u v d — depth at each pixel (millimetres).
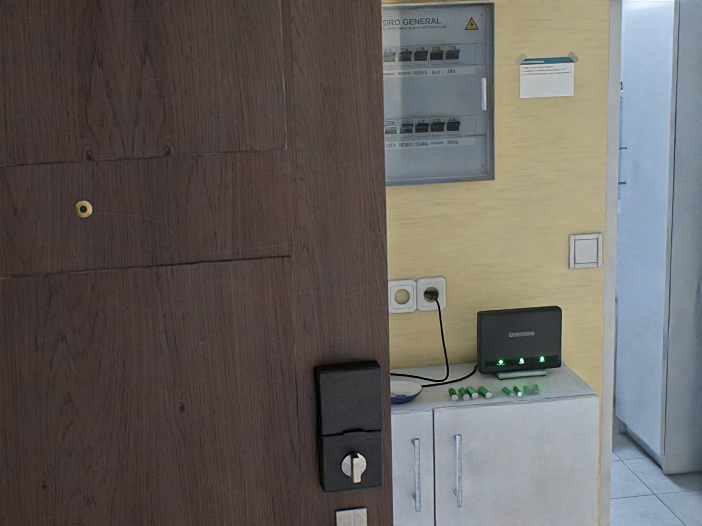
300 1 1536
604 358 3033
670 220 4112
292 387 1650
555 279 2962
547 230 2929
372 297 1646
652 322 4291
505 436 2705
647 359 4358
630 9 4295
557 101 2859
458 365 2955
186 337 1604
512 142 2864
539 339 2847
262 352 1630
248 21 1526
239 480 1665
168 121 1535
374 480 1676
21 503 1612
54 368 1579
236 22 1524
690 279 4173
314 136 1580
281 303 1619
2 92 1488
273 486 1677
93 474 1622
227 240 1588
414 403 2710
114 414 1609
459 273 2918
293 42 1547
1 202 1520
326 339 1647
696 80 4010
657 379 4281
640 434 4472
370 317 1652
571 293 2977
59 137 1513
